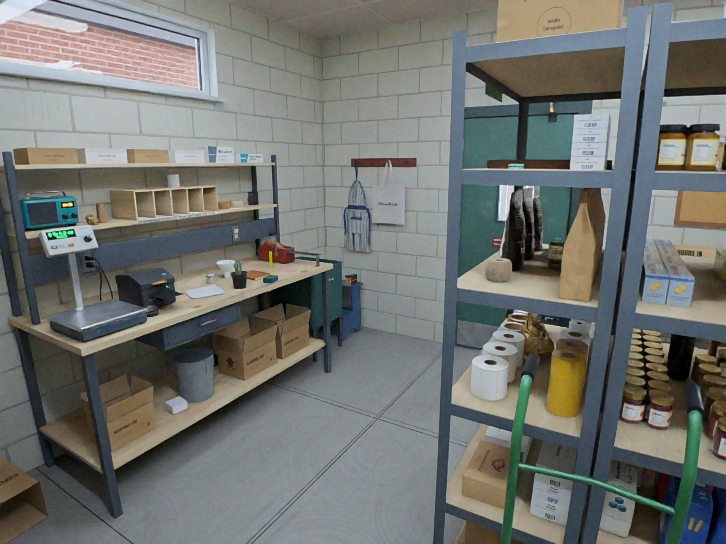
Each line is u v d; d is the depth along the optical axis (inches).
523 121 75.25
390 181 158.12
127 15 101.35
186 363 97.56
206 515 80.50
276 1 123.76
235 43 127.08
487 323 150.26
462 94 45.42
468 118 140.97
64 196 86.91
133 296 88.81
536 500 54.01
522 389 40.73
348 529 77.56
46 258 81.37
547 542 50.68
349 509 82.29
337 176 169.21
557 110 125.33
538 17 47.93
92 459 80.30
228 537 75.58
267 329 115.19
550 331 76.57
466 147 141.83
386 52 148.85
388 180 158.44
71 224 89.14
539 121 129.06
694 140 40.31
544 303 45.53
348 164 165.64
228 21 123.83
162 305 92.09
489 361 56.00
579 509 47.79
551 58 47.12
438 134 145.51
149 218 99.19
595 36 38.36
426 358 148.15
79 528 76.48
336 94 162.14
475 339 153.66
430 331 162.07
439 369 140.02
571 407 49.77
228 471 92.74
